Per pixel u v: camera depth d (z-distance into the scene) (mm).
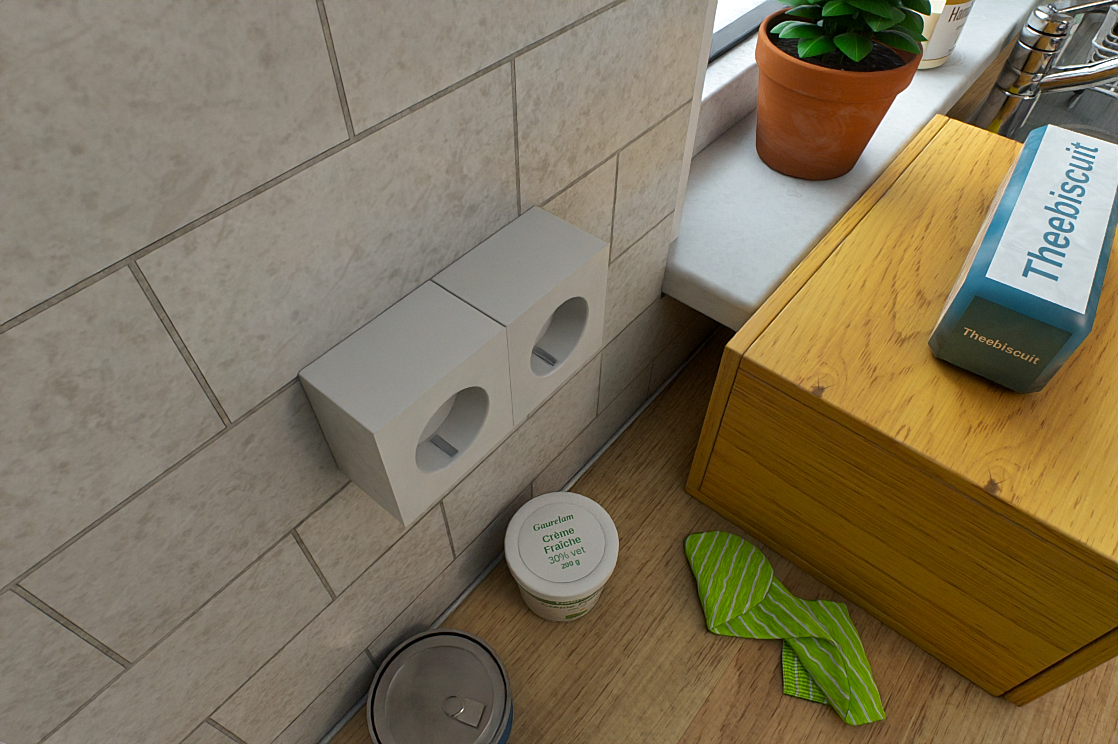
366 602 381
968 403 387
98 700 253
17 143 147
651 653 464
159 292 192
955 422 379
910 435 373
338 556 334
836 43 459
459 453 290
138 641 254
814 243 496
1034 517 342
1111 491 351
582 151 324
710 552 500
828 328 424
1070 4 692
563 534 448
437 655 427
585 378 467
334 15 191
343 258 240
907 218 497
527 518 455
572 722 435
